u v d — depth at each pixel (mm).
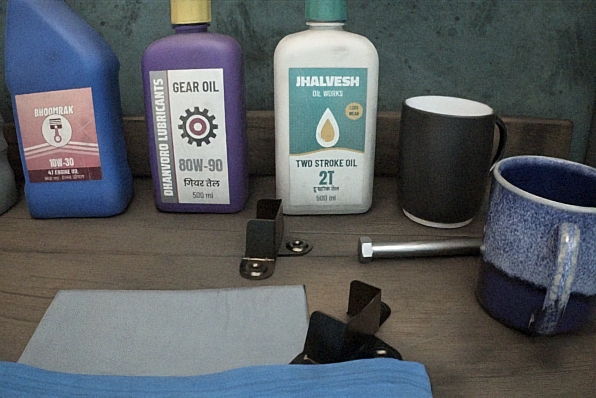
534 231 246
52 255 367
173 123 402
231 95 393
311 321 253
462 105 426
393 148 508
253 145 507
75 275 340
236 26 481
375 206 451
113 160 418
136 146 509
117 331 278
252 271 343
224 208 432
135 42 487
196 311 300
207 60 379
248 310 301
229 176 420
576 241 210
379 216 431
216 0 470
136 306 303
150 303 306
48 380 226
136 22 478
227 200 428
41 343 263
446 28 478
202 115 398
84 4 468
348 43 372
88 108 388
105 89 392
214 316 295
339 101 389
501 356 256
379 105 515
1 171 434
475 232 400
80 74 374
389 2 469
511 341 267
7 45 362
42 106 384
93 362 251
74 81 377
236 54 385
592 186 287
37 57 366
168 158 416
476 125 363
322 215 434
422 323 289
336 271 348
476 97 508
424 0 467
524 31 475
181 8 371
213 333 280
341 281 336
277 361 258
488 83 501
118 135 427
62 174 411
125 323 286
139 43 487
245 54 493
